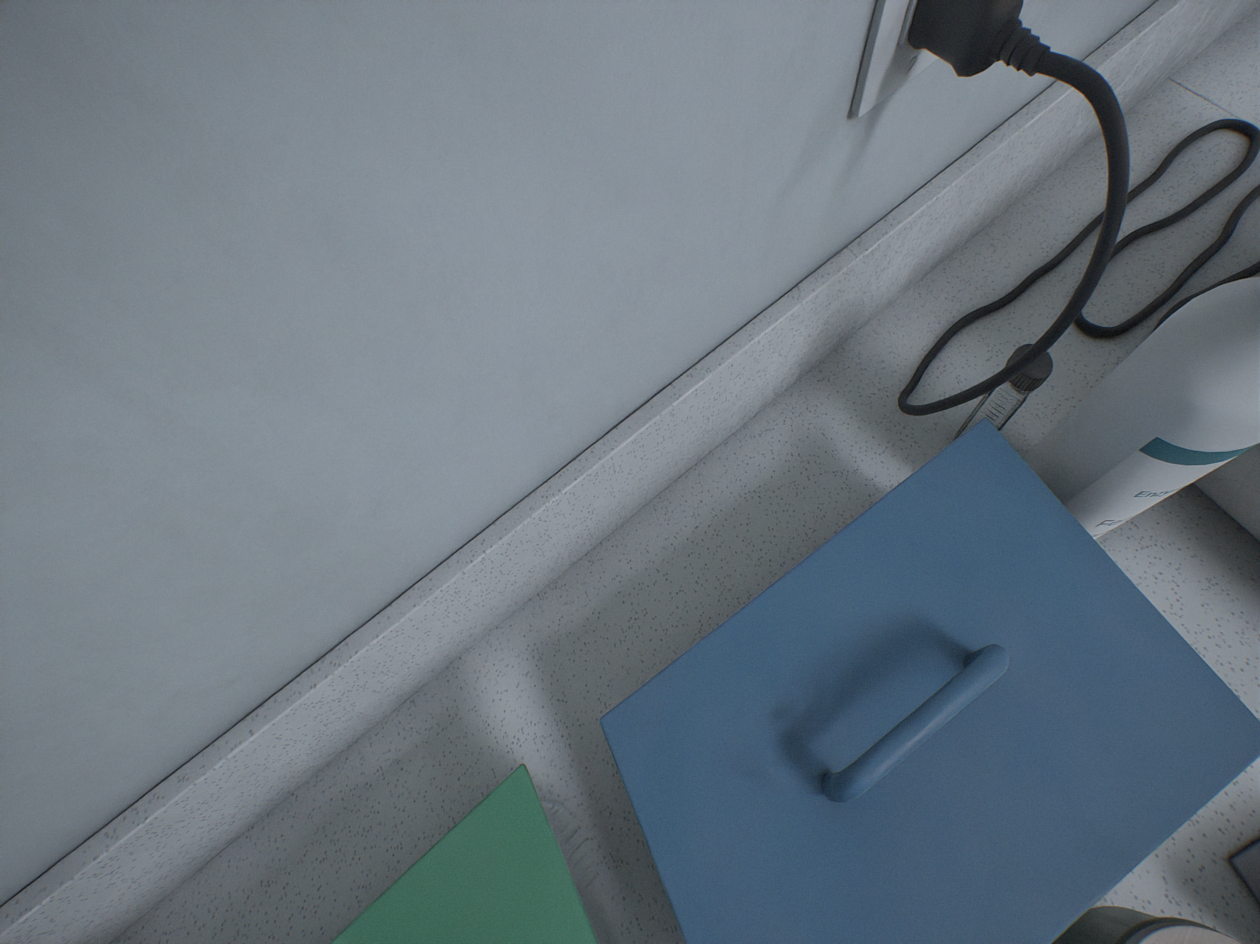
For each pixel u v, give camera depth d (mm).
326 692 309
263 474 206
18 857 266
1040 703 248
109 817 288
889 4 237
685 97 211
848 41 245
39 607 188
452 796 355
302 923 339
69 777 251
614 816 339
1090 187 469
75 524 177
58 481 165
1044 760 240
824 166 295
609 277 251
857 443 410
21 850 264
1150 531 360
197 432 180
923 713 224
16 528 167
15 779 233
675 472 407
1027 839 230
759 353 362
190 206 141
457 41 152
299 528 235
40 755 232
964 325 430
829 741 253
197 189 139
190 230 144
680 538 400
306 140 146
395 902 252
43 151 120
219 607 237
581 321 259
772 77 231
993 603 266
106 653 217
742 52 214
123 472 175
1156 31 413
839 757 250
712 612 378
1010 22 226
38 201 125
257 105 136
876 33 245
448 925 246
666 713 267
